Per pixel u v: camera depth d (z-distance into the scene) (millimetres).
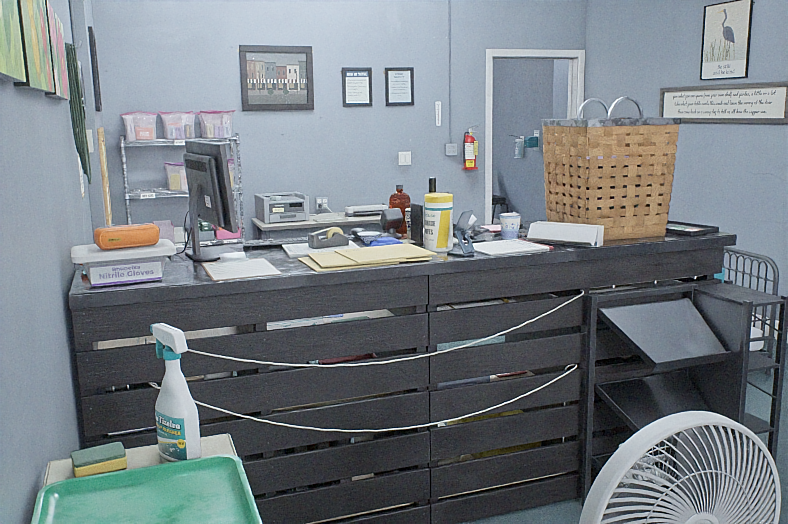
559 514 3001
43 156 2113
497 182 10128
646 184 2986
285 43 6080
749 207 5300
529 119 9189
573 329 3014
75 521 1272
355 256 2640
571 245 2901
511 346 2852
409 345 2707
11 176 1504
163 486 1385
